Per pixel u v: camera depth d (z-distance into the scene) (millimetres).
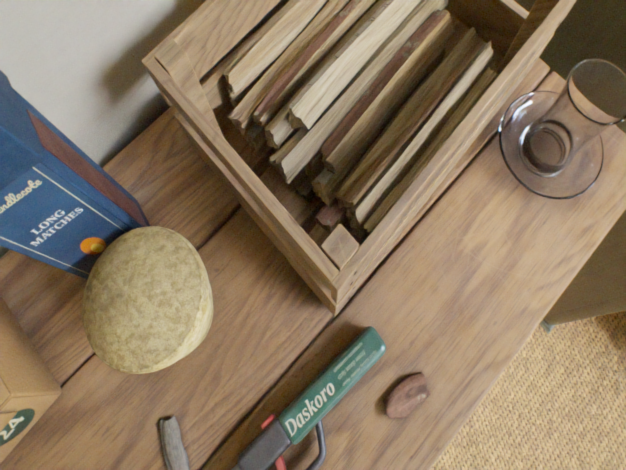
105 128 422
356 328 370
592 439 1049
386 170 362
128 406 358
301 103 334
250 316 377
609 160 407
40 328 381
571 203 396
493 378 353
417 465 336
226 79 378
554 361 1107
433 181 312
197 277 299
